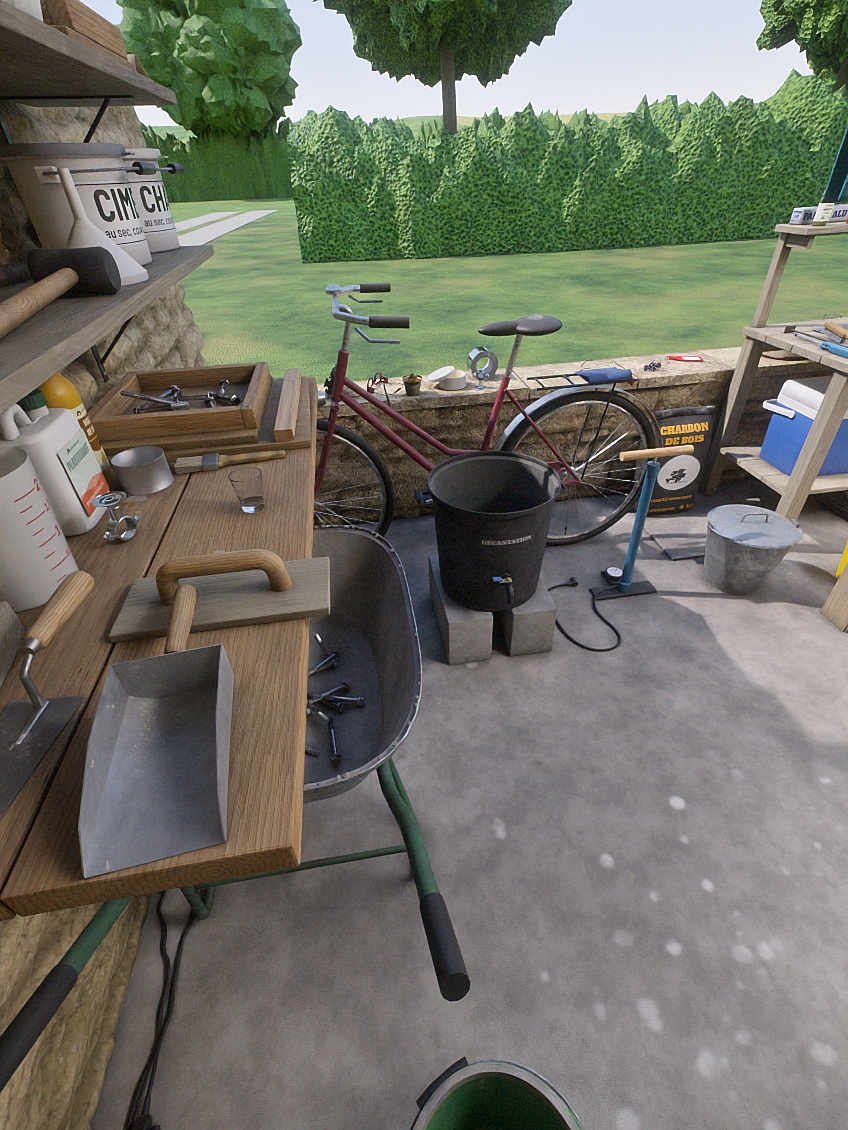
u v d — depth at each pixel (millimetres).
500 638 1925
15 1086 784
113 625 693
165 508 963
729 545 1940
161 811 500
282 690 612
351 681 1390
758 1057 1020
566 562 2275
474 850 1334
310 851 1348
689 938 1171
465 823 1389
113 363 1357
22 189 929
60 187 915
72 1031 941
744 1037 1042
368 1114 976
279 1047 1054
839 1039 1038
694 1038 1043
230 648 670
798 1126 950
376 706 1323
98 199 945
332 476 2395
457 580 1709
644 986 1107
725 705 1656
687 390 2425
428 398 2247
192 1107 994
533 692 1722
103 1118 989
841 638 1866
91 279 763
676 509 2527
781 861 1290
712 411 2317
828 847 1314
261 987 1131
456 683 1765
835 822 1361
